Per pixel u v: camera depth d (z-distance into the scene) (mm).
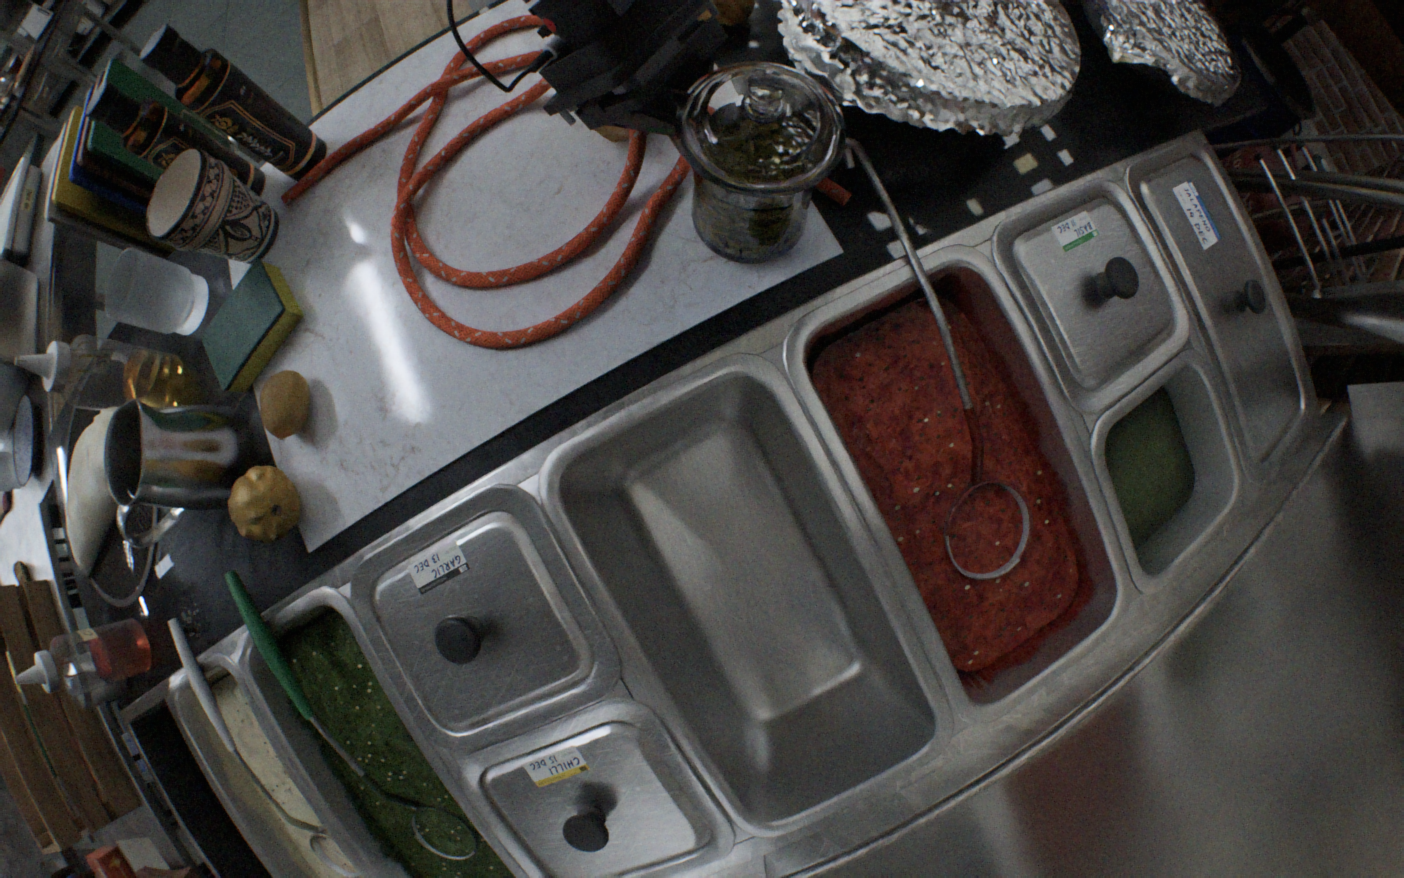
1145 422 391
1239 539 321
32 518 346
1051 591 382
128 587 372
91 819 229
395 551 338
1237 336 343
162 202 272
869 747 371
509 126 385
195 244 292
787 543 487
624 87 239
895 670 395
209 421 334
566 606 341
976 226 349
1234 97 394
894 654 371
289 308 360
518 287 380
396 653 339
